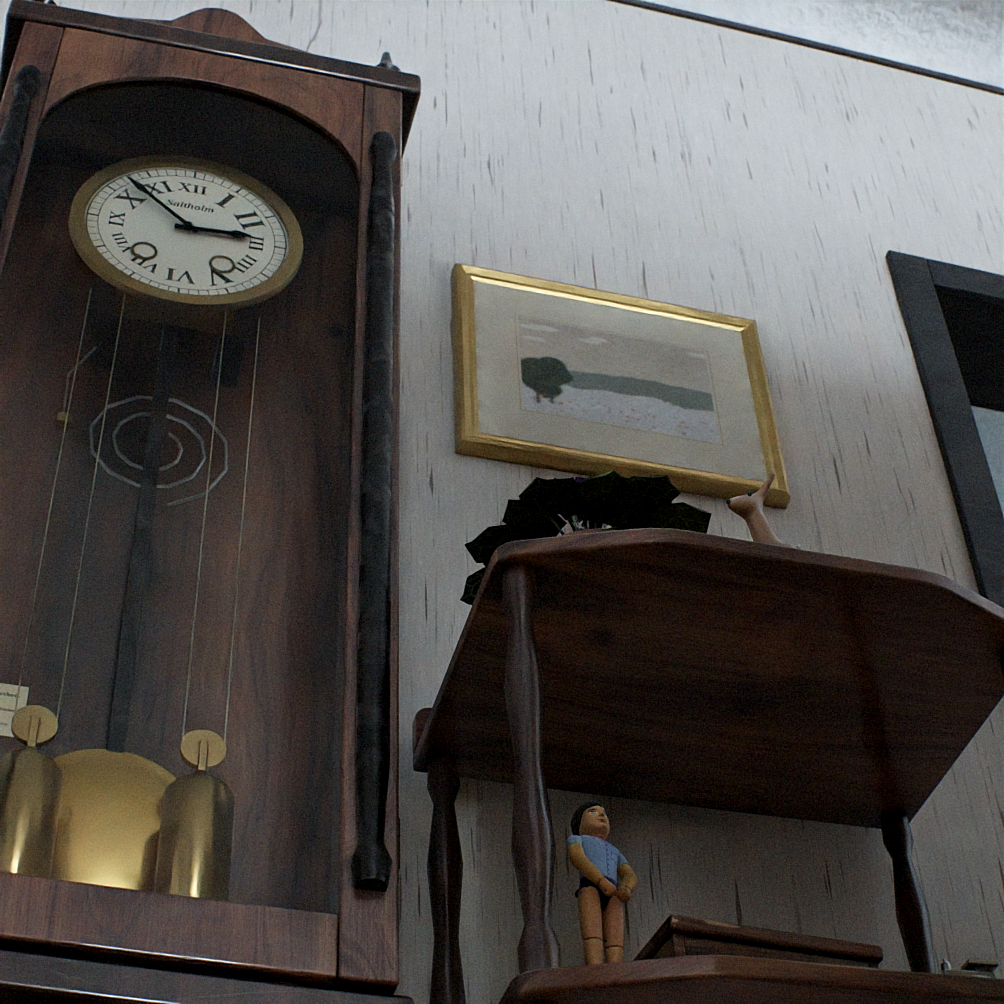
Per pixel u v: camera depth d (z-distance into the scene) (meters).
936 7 2.564
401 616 1.625
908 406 2.025
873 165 2.352
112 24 1.796
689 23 2.476
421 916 1.423
